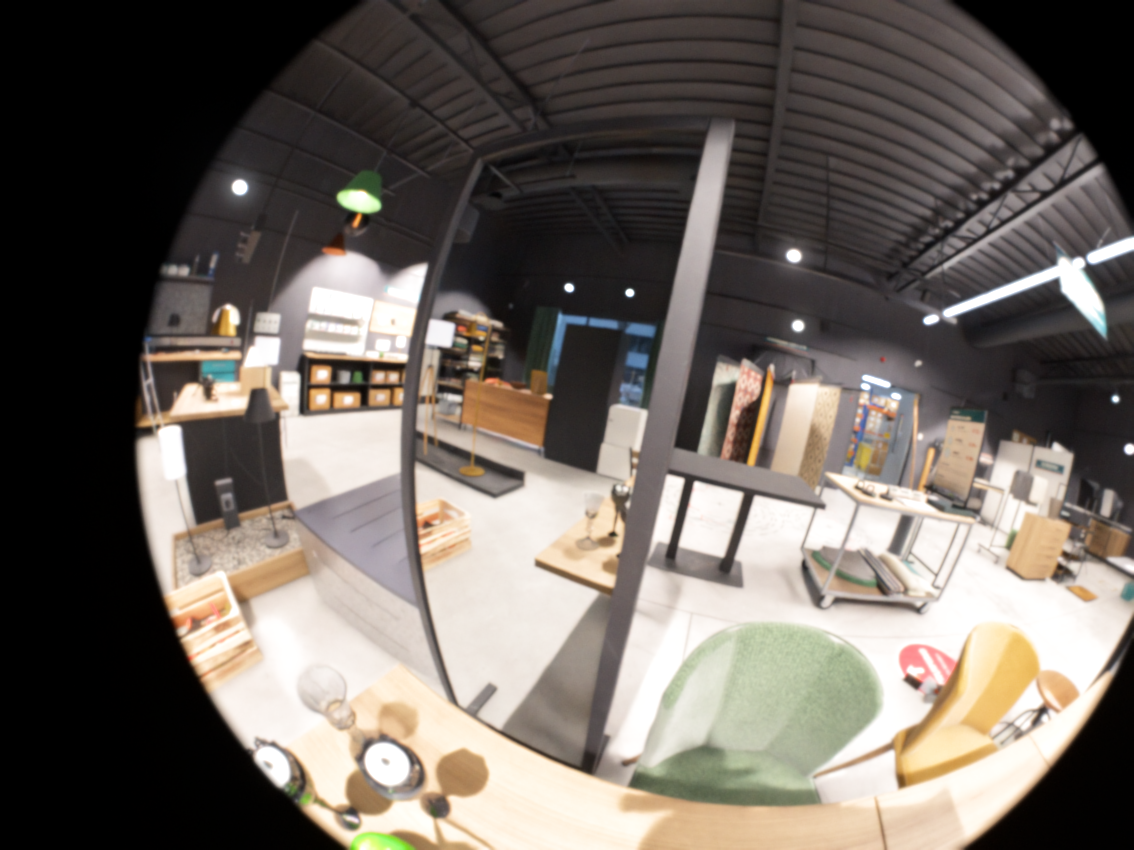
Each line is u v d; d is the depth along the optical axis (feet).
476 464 1.386
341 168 3.990
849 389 14.422
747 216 15.282
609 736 2.338
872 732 2.205
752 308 18.193
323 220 6.616
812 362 17.632
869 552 6.827
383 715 0.537
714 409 15.970
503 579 1.429
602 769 1.915
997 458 14.431
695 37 4.137
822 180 9.921
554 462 1.284
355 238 8.979
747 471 6.938
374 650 2.226
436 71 4.109
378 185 3.311
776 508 12.496
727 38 3.962
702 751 1.396
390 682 0.711
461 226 1.313
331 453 6.660
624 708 2.876
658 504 1.179
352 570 2.111
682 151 1.039
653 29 3.945
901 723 2.184
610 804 0.540
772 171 8.764
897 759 0.990
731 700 1.479
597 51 4.858
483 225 1.278
